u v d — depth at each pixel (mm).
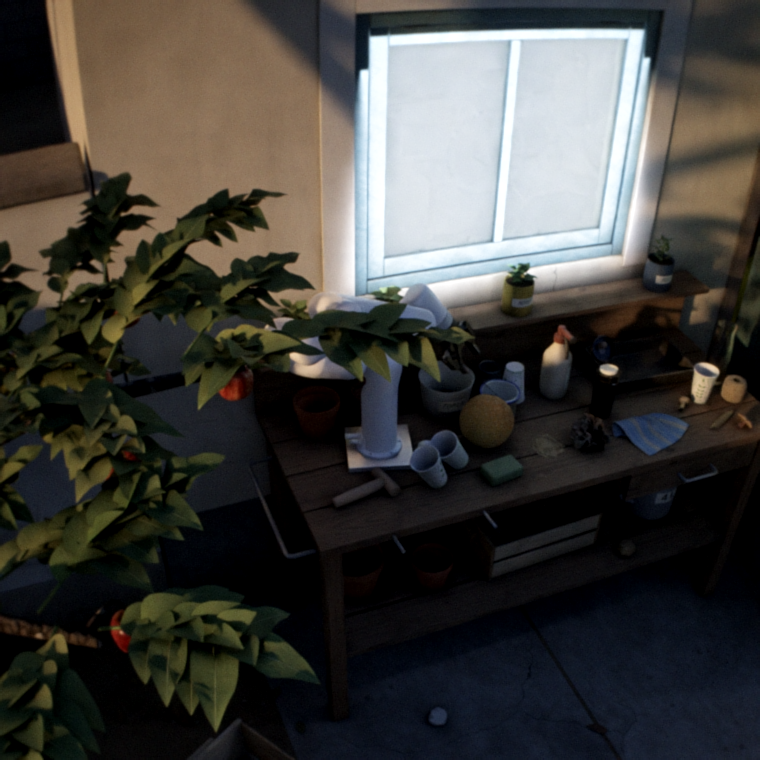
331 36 1963
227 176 2103
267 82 1984
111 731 2666
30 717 863
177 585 2929
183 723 2704
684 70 2408
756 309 2987
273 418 2562
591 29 2234
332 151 2166
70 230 1606
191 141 2005
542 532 2755
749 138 2669
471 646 3002
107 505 1027
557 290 2775
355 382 2649
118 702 2747
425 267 2544
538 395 2711
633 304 2751
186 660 890
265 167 2128
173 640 898
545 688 2888
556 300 2712
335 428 2543
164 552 2851
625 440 2573
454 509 2322
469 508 2328
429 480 2328
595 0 2150
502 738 2740
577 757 2700
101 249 1522
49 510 2518
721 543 3027
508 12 2106
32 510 2491
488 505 2340
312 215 2270
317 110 2083
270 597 3111
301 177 2186
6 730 840
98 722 905
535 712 2817
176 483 1052
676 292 2805
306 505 2304
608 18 2218
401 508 2314
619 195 2650
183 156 2021
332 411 2429
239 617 906
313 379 2579
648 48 2327
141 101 1889
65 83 3029
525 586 2782
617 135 2499
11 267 1517
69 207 1980
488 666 2943
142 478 1035
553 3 2115
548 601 3166
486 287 2656
